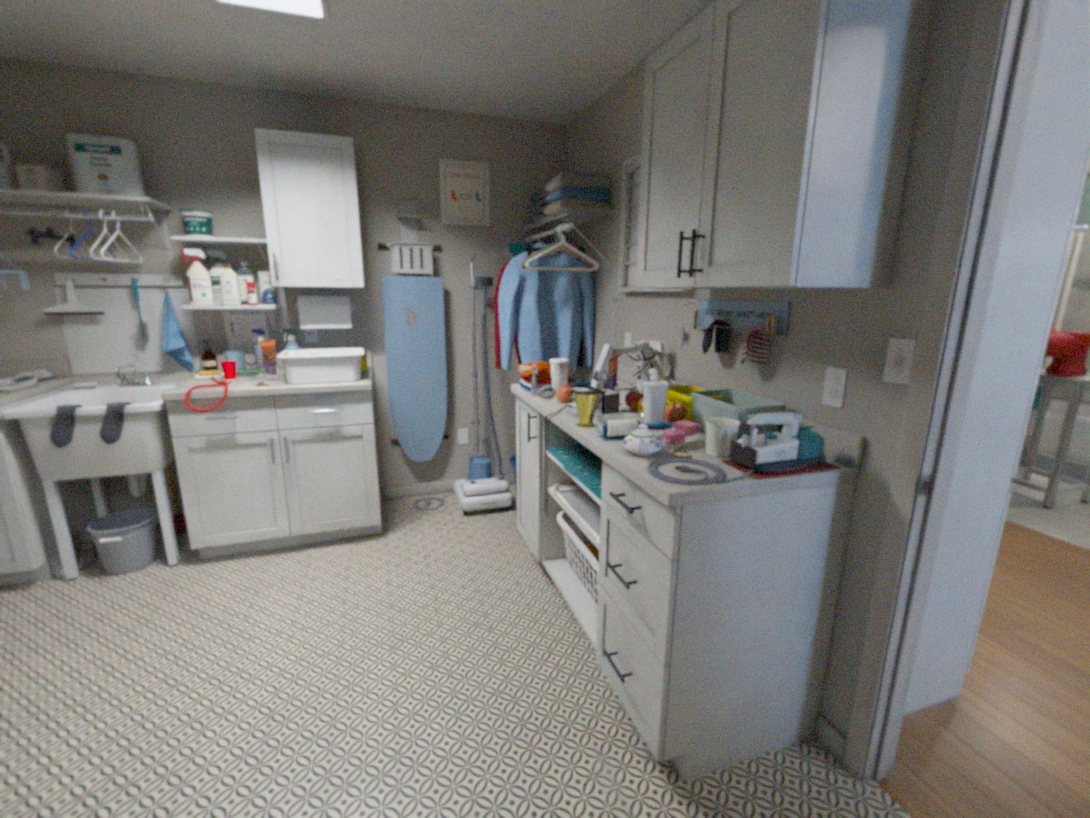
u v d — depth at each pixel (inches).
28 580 94.94
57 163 98.39
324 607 88.12
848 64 43.24
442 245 124.54
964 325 45.62
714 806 54.49
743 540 51.93
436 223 122.97
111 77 98.14
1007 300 54.94
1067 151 52.80
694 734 56.04
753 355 67.74
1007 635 82.27
